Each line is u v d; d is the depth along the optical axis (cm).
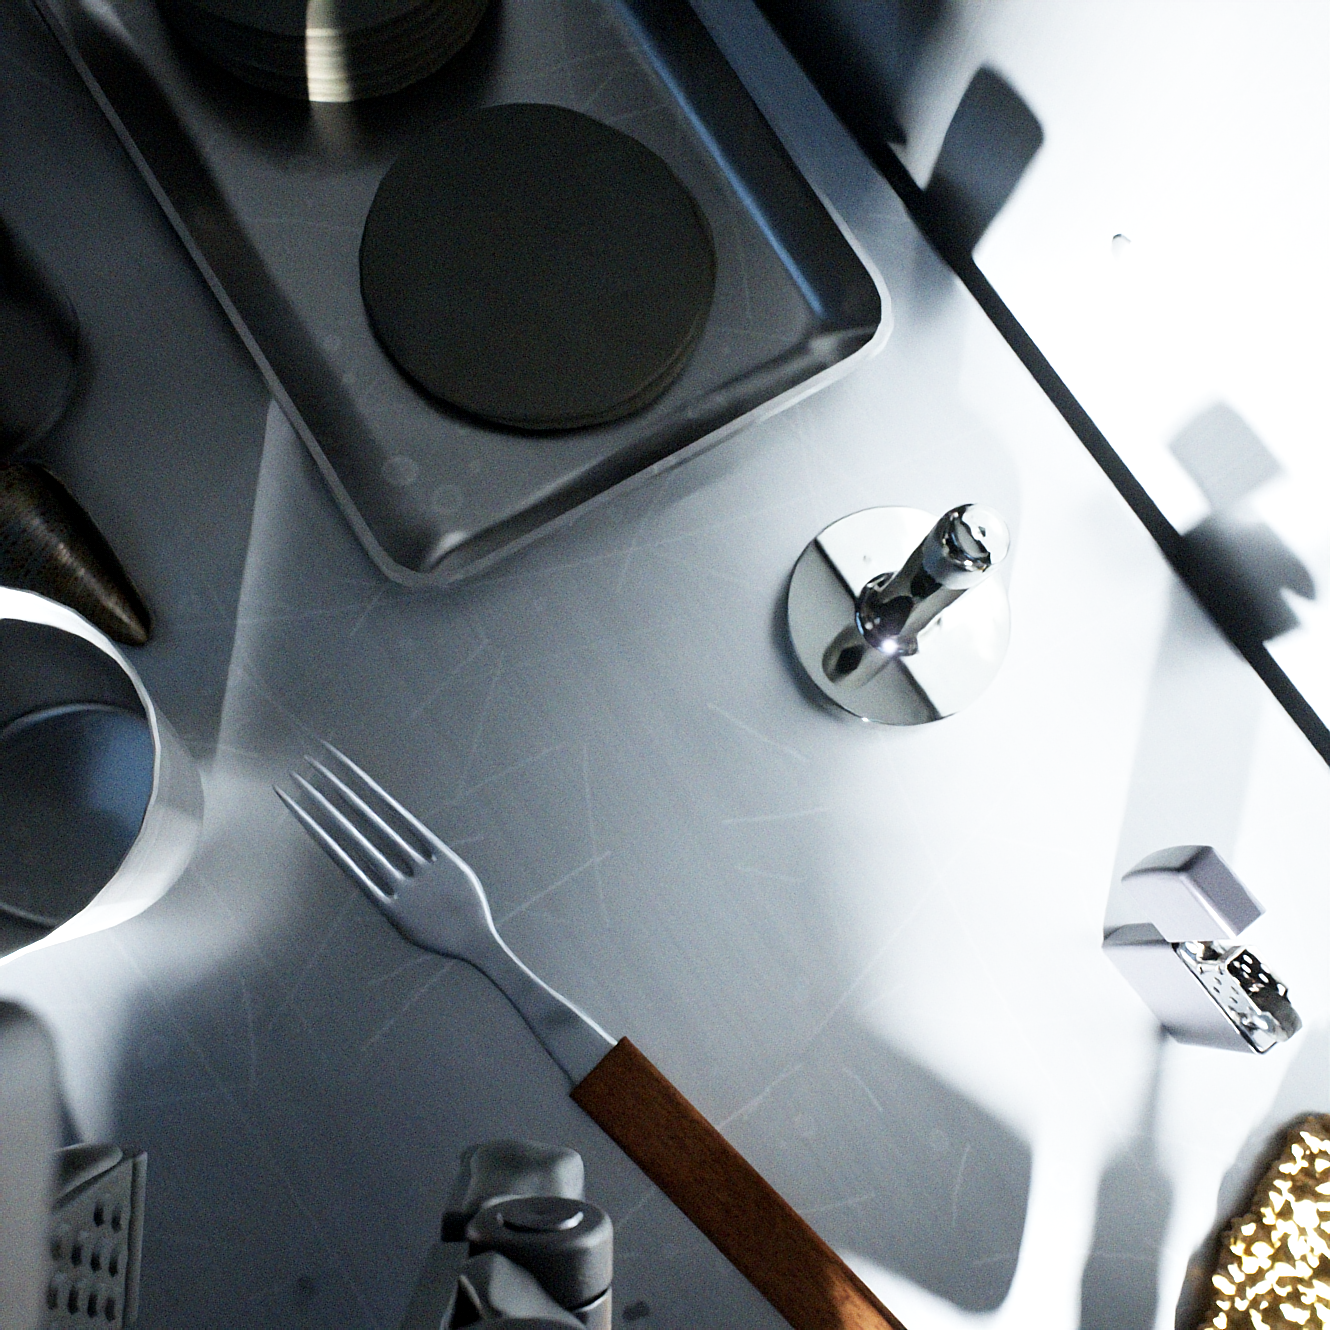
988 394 36.4
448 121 35.6
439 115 36.3
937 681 33.5
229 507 33.7
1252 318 29.7
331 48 33.8
